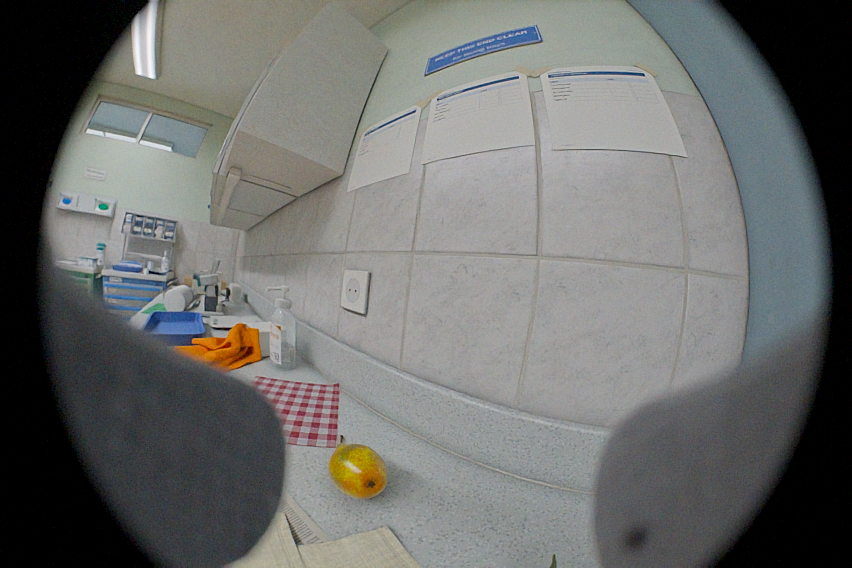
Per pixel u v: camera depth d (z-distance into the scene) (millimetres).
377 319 399
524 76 264
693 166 130
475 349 292
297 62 306
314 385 398
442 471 225
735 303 98
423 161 368
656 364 161
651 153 167
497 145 291
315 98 387
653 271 174
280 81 295
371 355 402
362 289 413
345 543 94
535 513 144
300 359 512
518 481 202
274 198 684
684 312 147
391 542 108
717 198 112
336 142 475
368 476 152
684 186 143
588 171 220
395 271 383
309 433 248
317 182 561
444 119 351
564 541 95
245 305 974
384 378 348
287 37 654
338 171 501
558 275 241
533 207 262
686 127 124
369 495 144
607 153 204
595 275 215
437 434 284
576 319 224
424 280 347
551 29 225
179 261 1165
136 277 613
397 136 417
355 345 431
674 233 157
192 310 547
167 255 984
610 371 193
